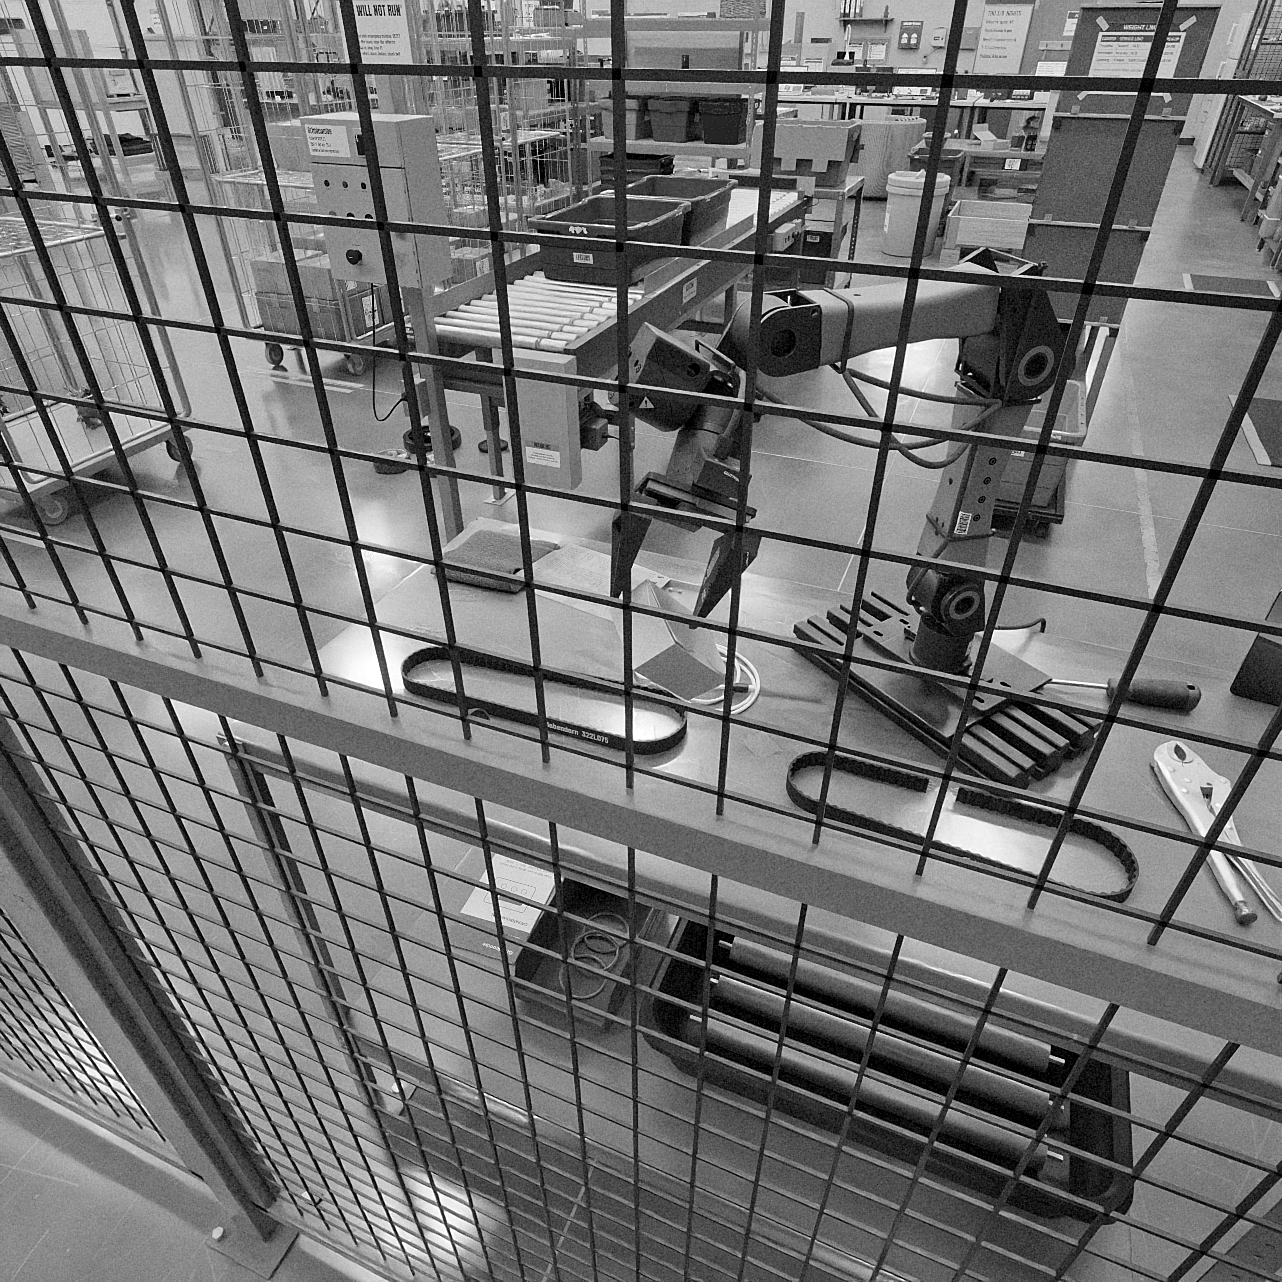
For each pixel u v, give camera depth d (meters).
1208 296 0.240
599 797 0.447
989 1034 1.336
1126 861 0.851
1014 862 0.858
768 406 0.307
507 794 0.475
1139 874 0.846
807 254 5.252
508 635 1.175
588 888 1.619
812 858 0.415
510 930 1.544
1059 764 0.958
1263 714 1.041
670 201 3.405
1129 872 0.844
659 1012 1.320
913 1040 0.479
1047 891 0.382
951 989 0.766
